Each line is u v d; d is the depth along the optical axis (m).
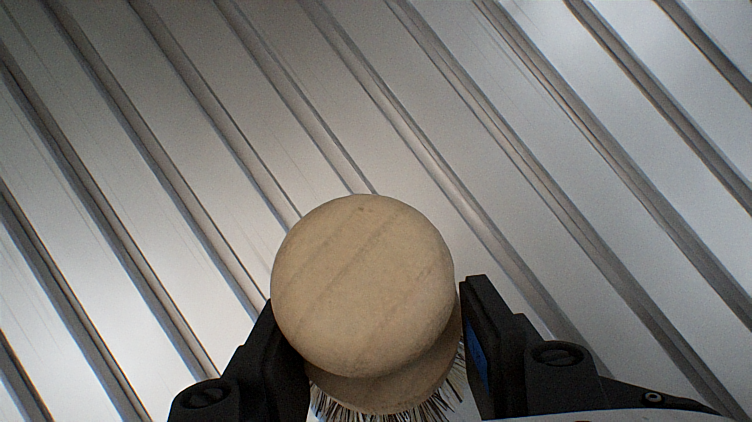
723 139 0.258
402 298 0.108
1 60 0.286
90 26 0.277
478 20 0.272
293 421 0.121
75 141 0.267
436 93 0.266
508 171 0.258
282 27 0.274
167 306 0.264
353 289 0.109
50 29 0.277
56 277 0.268
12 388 0.250
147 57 0.273
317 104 0.267
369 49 0.271
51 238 0.259
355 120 0.265
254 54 0.285
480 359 0.117
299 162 0.262
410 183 0.259
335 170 0.262
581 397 0.085
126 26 0.277
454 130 0.262
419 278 0.109
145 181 0.263
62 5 0.293
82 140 0.267
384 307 0.107
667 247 0.250
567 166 0.258
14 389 0.250
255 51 0.285
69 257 0.257
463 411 0.241
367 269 0.111
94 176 0.264
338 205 0.119
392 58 0.270
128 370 0.248
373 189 0.259
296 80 0.269
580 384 0.088
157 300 0.262
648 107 0.262
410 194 0.258
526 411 0.099
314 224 0.117
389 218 0.116
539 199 0.256
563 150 0.259
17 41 0.277
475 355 0.124
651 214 0.254
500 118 0.264
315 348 0.108
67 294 0.267
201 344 0.249
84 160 0.265
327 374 0.137
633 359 0.242
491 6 0.280
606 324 0.245
